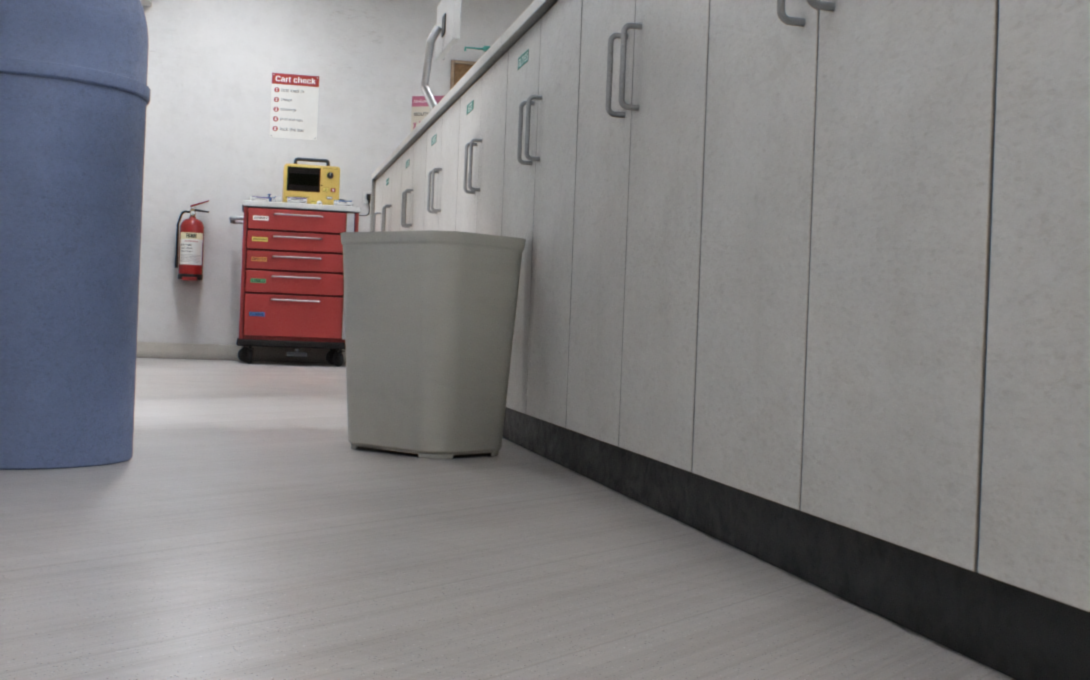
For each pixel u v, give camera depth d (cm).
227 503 211.5
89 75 249.2
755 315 172.7
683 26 206.0
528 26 321.1
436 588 150.7
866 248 142.5
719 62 189.6
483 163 375.9
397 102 882.5
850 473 144.2
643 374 219.5
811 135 157.6
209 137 853.2
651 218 218.5
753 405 172.2
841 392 147.1
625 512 219.0
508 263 302.0
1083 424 104.6
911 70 134.2
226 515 198.9
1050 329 109.4
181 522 190.5
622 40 227.3
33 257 244.3
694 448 193.7
